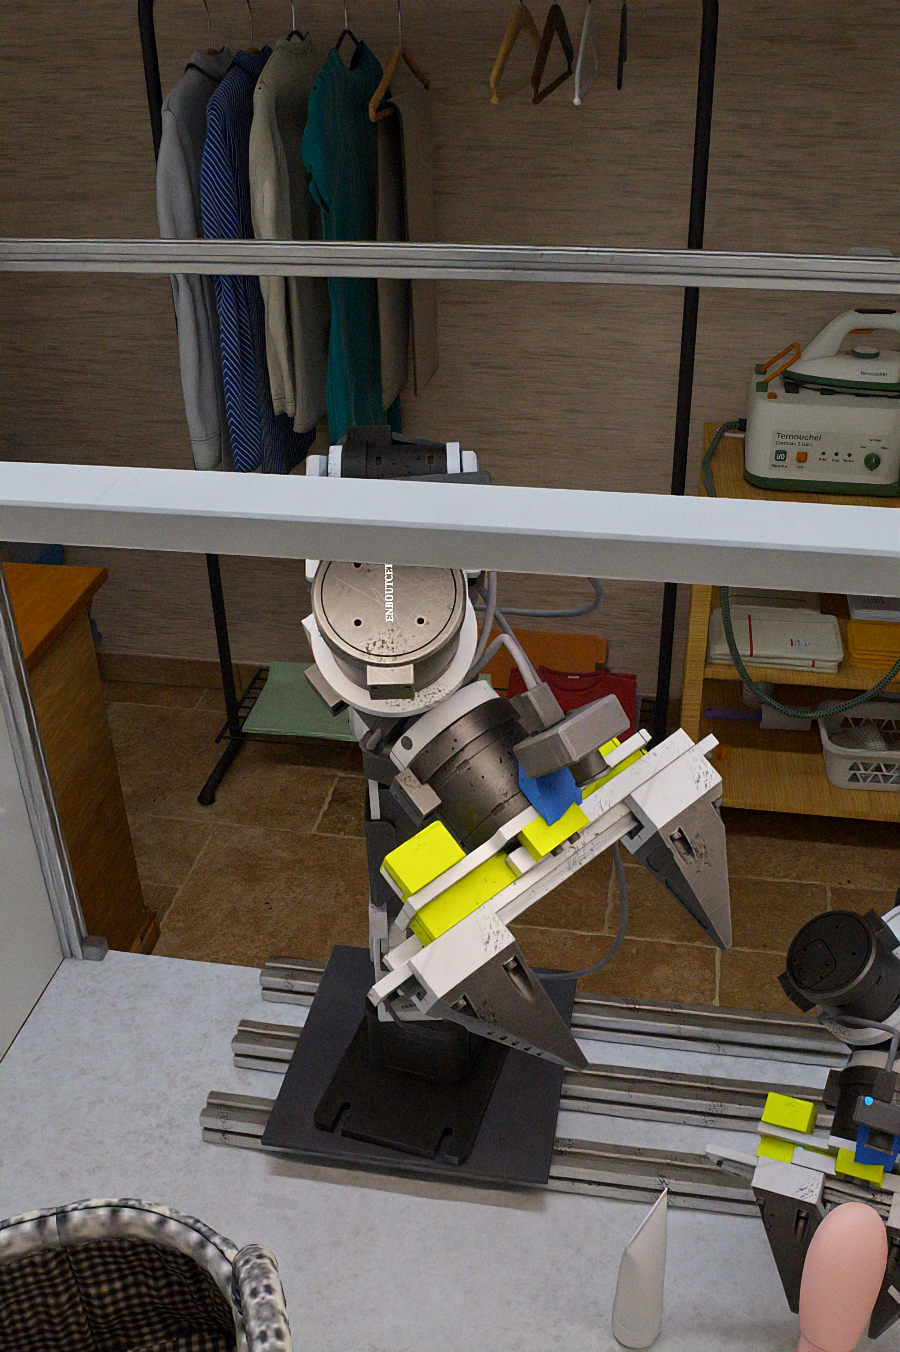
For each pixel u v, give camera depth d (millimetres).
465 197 2424
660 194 2357
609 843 584
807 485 2219
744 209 2343
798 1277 771
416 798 571
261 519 420
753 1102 1027
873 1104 735
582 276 807
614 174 2353
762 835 2601
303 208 2202
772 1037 1088
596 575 409
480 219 2440
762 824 2632
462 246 823
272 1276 650
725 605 2220
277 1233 966
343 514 418
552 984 1138
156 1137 1044
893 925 831
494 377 2600
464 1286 925
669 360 2516
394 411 2584
